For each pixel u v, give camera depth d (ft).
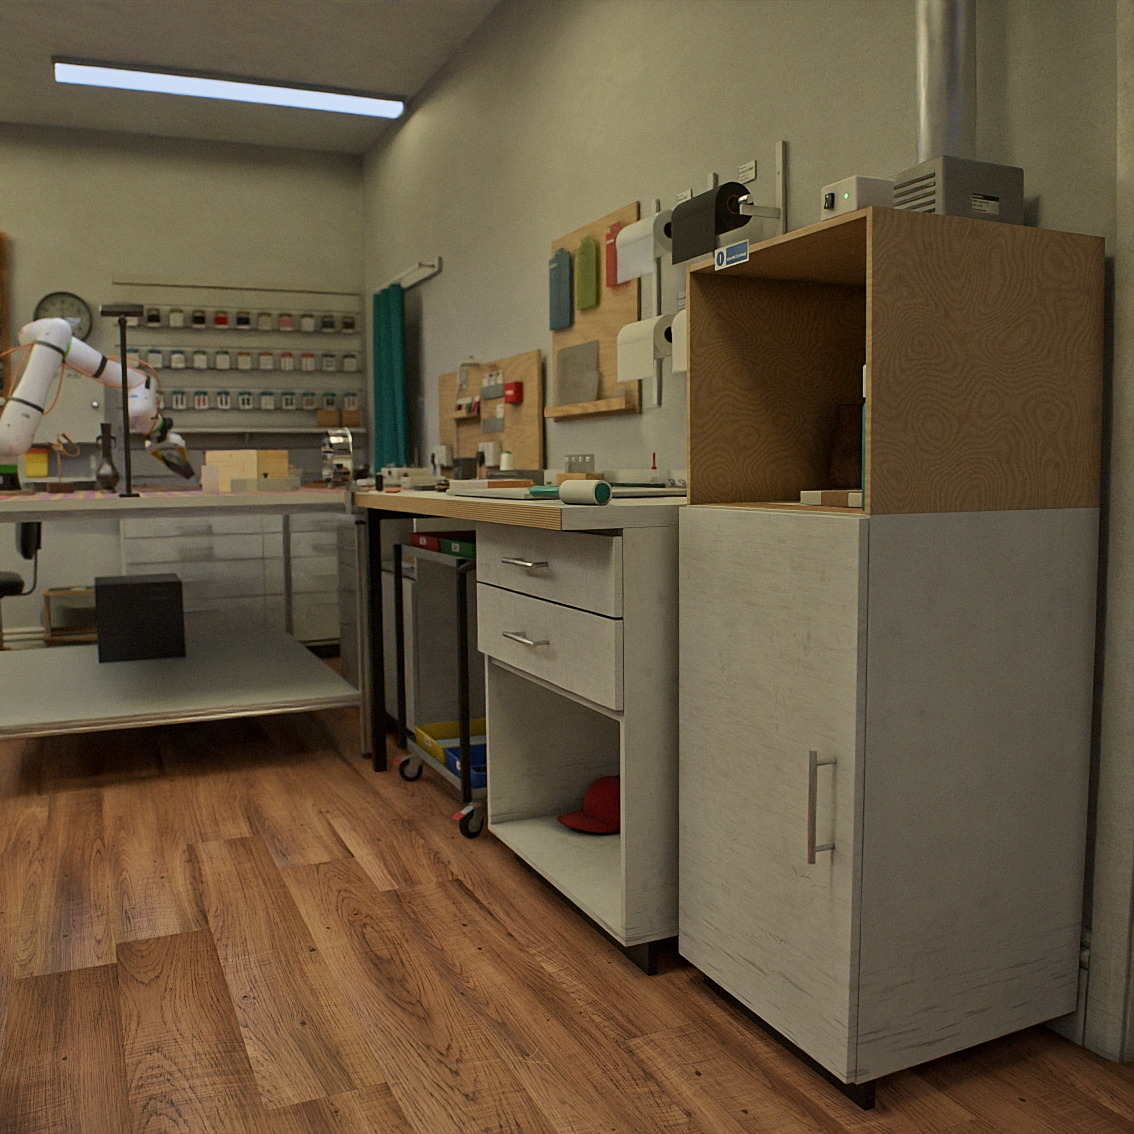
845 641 4.915
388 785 10.738
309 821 9.642
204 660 13.710
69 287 17.247
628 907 6.448
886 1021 5.099
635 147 9.889
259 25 13.293
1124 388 5.295
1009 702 5.270
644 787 6.429
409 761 10.818
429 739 10.368
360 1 12.671
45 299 17.033
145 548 16.535
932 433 4.926
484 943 7.120
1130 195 5.193
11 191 16.769
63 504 10.253
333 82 15.393
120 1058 5.678
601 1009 6.220
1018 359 5.120
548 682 7.437
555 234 11.611
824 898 5.137
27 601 17.353
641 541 6.290
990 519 5.120
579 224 11.055
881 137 6.883
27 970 6.695
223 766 11.456
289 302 18.686
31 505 10.136
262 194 18.402
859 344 6.653
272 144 18.315
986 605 5.152
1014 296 5.080
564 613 6.909
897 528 4.881
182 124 17.097
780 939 5.488
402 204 16.868
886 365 4.783
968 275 4.948
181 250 17.926
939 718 5.080
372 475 19.334
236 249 18.298
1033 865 5.440
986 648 5.174
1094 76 5.390
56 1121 5.092
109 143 17.315
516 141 12.491
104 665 13.396
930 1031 5.230
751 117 8.188
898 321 4.794
